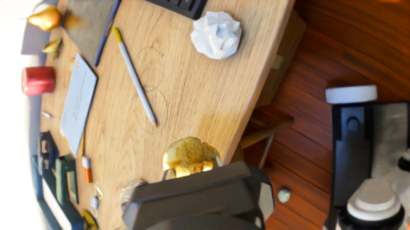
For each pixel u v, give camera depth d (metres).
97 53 0.438
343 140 0.673
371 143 0.636
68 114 0.544
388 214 0.267
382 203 0.288
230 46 0.258
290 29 0.754
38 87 0.563
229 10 0.280
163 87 0.354
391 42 0.685
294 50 0.917
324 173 0.907
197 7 0.293
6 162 0.673
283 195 0.981
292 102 0.971
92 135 0.492
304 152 0.956
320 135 0.910
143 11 0.367
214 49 0.260
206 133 0.318
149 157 0.387
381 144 0.625
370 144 0.635
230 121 0.296
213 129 0.311
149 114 0.364
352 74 0.808
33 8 0.549
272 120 1.031
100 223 0.534
